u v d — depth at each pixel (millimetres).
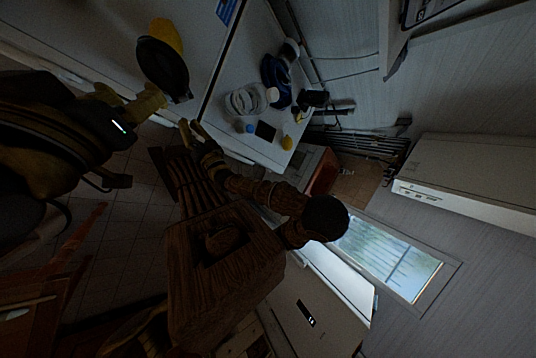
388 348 1045
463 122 634
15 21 243
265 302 1926
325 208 207
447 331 889
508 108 505
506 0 315
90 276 1097
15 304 434
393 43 287
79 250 992
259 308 1992
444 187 684
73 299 1087
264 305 1917
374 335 1114
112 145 135
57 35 270
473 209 710
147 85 187
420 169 756
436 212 1047
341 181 1609
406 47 469
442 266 957
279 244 382
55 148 102
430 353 913
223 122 539
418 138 868
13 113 93
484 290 836
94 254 1057
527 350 714
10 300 431
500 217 652
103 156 133
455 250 945
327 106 988
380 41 275
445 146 711
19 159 88
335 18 491
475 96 517
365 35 497
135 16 318
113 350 220
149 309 298
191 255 346
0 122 86
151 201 1159
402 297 1050
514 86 443
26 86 98
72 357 978
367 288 1068
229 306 302
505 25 346
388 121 849
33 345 512
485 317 813
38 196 89
